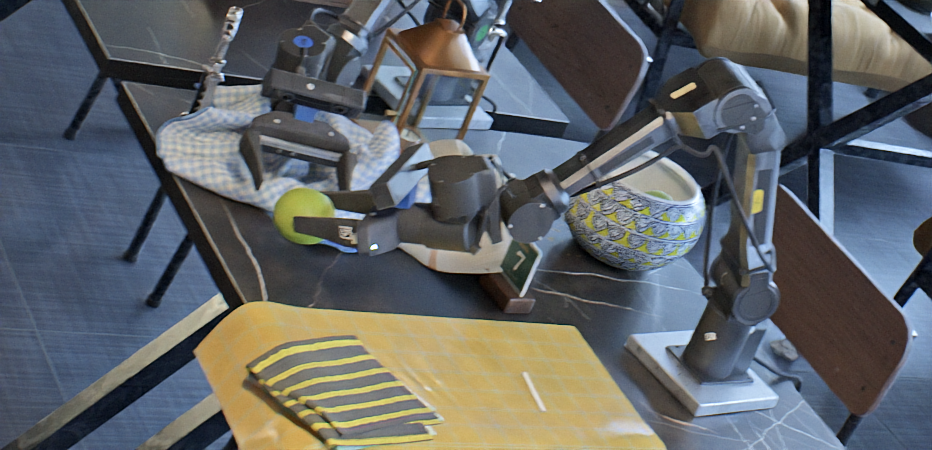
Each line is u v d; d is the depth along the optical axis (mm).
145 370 3087
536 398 2410
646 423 2470
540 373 2471
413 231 2381
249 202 2537
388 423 2217
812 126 4731
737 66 2469
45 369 3361
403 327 2437
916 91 4474
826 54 4762
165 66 2804
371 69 2828
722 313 2568
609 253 2759
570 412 2418
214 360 2306
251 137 2483
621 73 3426
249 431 2205
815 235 3024
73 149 4041
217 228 2468
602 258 2779
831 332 2952
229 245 2444
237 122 2651
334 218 2384
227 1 3082
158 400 3412
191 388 3481
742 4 5028
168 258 3823
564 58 3551
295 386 2213
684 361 2601
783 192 3096
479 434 2287
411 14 2975
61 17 4541
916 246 4430
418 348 2408
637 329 2676
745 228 2407
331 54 2611
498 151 2997
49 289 3572
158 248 3840
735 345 2583
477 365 2428
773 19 5080
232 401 2251
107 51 2770
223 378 2281
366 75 3024
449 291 2563
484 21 2973
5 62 4248
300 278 2443
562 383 2471
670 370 2574
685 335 2676
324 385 2232
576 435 2369
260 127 2505
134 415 3348
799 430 2610
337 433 2162
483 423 2315
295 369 2239
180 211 2513
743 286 2538
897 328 2863
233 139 2666
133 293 3669
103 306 3593
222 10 3045
